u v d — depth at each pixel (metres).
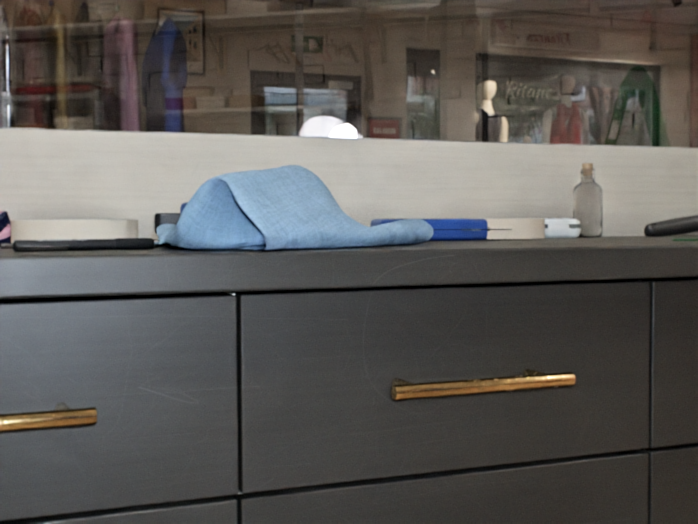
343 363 0.797
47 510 0.714
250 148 1.213
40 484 0.711
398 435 0.818
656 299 0.913
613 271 0.866
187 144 1.183
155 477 0.743
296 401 0.783
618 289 0.896
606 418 0.897
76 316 0.716
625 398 0.904
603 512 0.900
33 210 1.120
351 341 0.799
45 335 0.709
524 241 1.082
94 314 0.721
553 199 1.381
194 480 0.754
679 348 0.925
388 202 1.286
